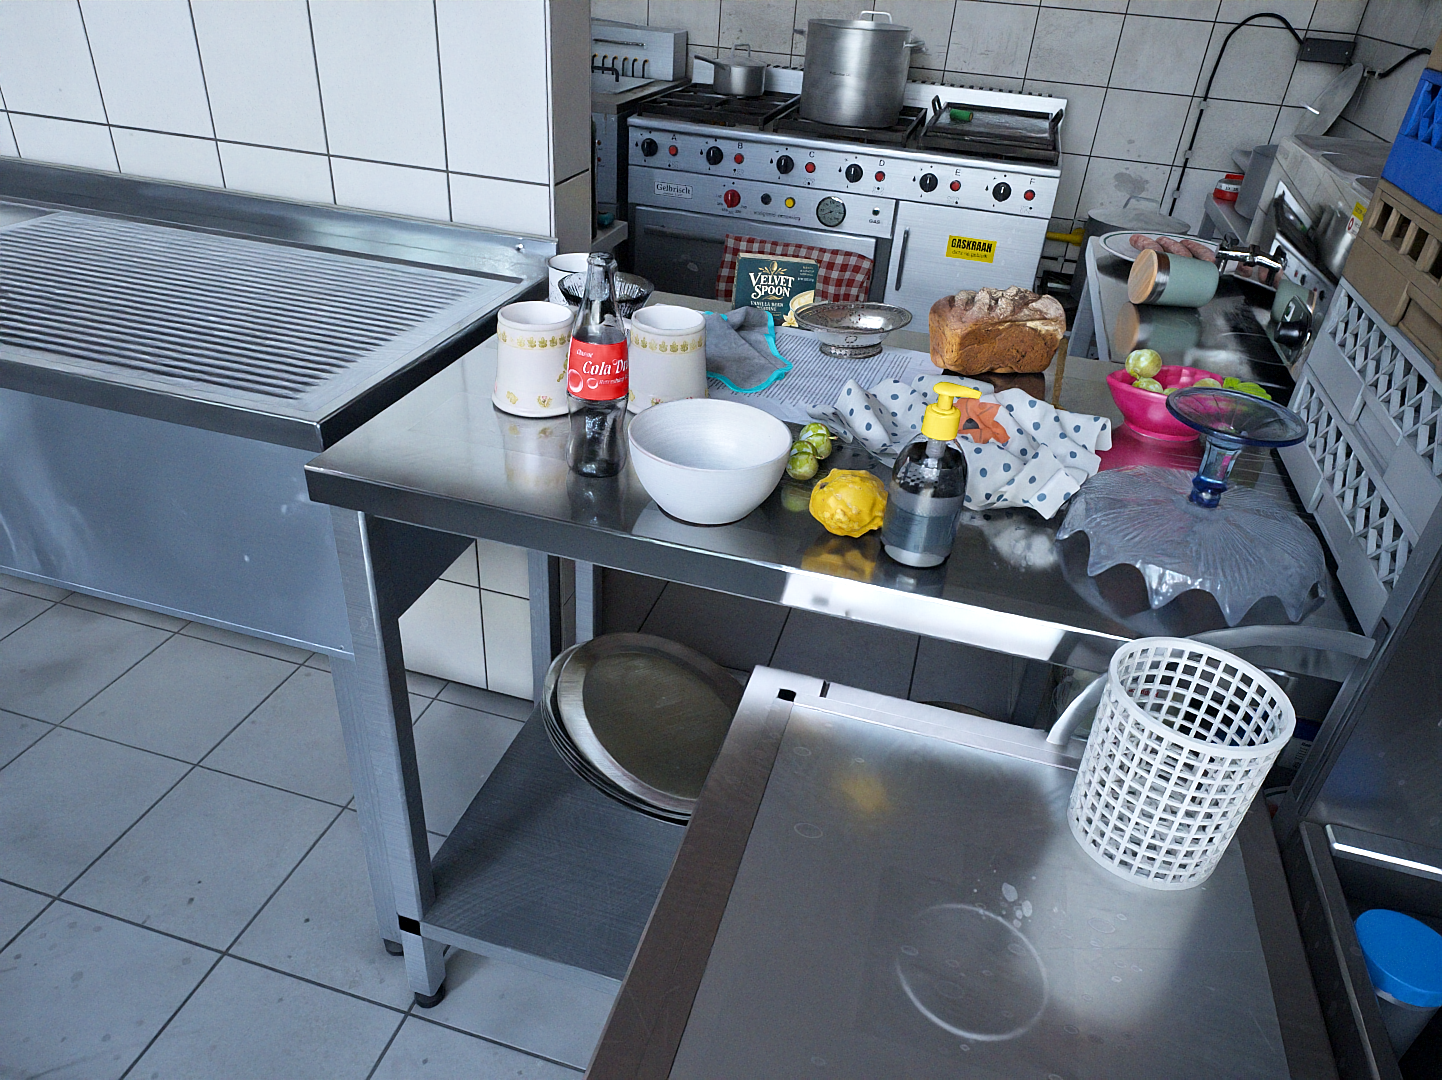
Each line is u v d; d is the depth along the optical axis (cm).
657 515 90.2
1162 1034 58.1
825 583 83.9
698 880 65.3
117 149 158.8
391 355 116.0
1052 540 91.1
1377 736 69.2
